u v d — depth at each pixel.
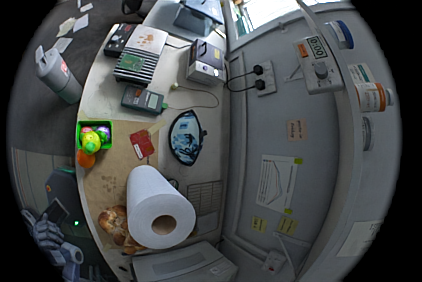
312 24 0.111
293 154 0.333
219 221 0.534
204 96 0.496
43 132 0.405
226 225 0.544
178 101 0.431
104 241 0.228
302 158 0.303
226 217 0.554
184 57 0.443
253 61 0.481
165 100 0.403
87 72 0.687
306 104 0.296
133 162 0.338
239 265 0.397
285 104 0.365
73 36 0.439
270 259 0.271
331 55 0.090
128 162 0.328
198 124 0.348
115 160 0.305
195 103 0.471
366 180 0.090
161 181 0.230
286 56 0.338
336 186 0.166
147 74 0.310
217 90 0.538
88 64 0.677
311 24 0.119
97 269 0.397
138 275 0.182
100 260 0.529
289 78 0.340
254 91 0.484
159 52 0.320
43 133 0.405
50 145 0.470
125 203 0.308
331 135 0.223
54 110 0.494
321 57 0.108
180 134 0.367
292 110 0.342
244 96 0.512
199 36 0.488
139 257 0.278
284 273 0.195
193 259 0.329
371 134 0.068
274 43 0.373
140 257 0.279
